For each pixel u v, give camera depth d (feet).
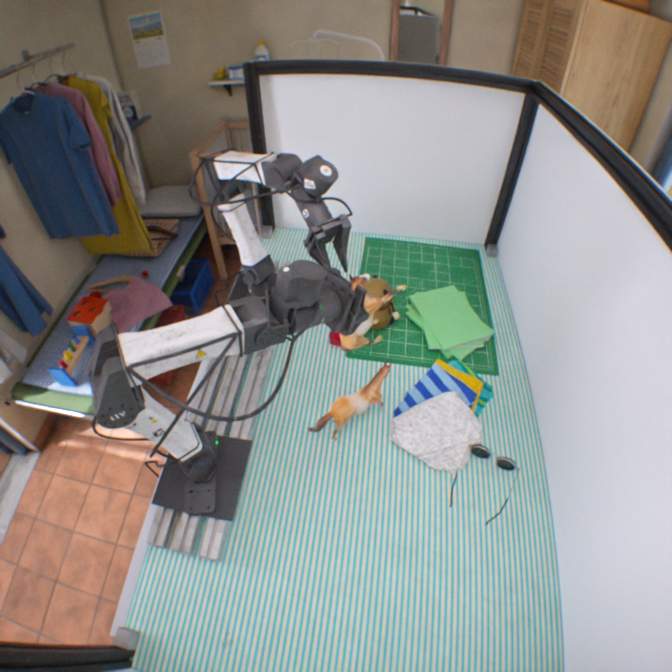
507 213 4.237
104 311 5.646
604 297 2.239
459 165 4.024
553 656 1.904
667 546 1.352
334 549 2.511
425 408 3.006
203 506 2.539
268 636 2.122
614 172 1.920
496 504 2.664
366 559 2.458
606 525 1.882
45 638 3.875
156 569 2.387
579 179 2.561
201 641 2.082
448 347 3.512
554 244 3.019
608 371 2.135
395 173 4.234
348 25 5.847
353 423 3.171
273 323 1.922
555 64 4.336
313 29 5.960
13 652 1.052
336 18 5.768
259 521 2.647
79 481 5.508
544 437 2.923
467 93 3.400
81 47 5.436
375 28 5.835
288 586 2.344
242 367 3.401
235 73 6.372
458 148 3.874
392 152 4.043
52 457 5.753
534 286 3.421
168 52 6.380
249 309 1.936
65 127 4.040
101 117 4.608
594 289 2.368
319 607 2.250
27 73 4.453
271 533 2.589
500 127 3.599
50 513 5.108
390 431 3.114
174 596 2.270
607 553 1.802
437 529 2.574
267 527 2.618
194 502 2.556
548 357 3.027
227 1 5.619
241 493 2.787
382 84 3.481
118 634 1.978
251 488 2.814
